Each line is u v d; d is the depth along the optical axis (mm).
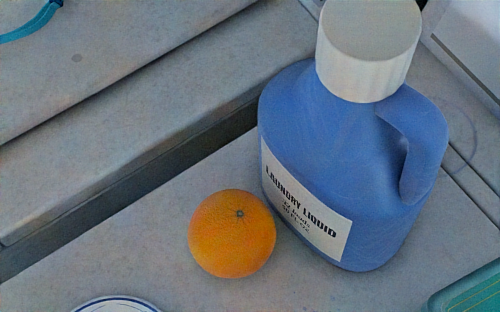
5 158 663
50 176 655
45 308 602
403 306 598
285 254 619
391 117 414
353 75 388
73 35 693
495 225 632
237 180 650
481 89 676
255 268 574
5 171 657
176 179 652
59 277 613
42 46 688
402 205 482
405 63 393
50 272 615
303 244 623
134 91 693
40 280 612
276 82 513
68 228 697
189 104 686
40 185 651
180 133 681
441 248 620
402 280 608
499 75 652
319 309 598
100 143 669
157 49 690
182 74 701
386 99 417
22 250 675
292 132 483
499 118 673
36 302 604
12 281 612
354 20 386
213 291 606
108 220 635
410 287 605
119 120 679
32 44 689
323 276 610
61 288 609
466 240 623
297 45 714
